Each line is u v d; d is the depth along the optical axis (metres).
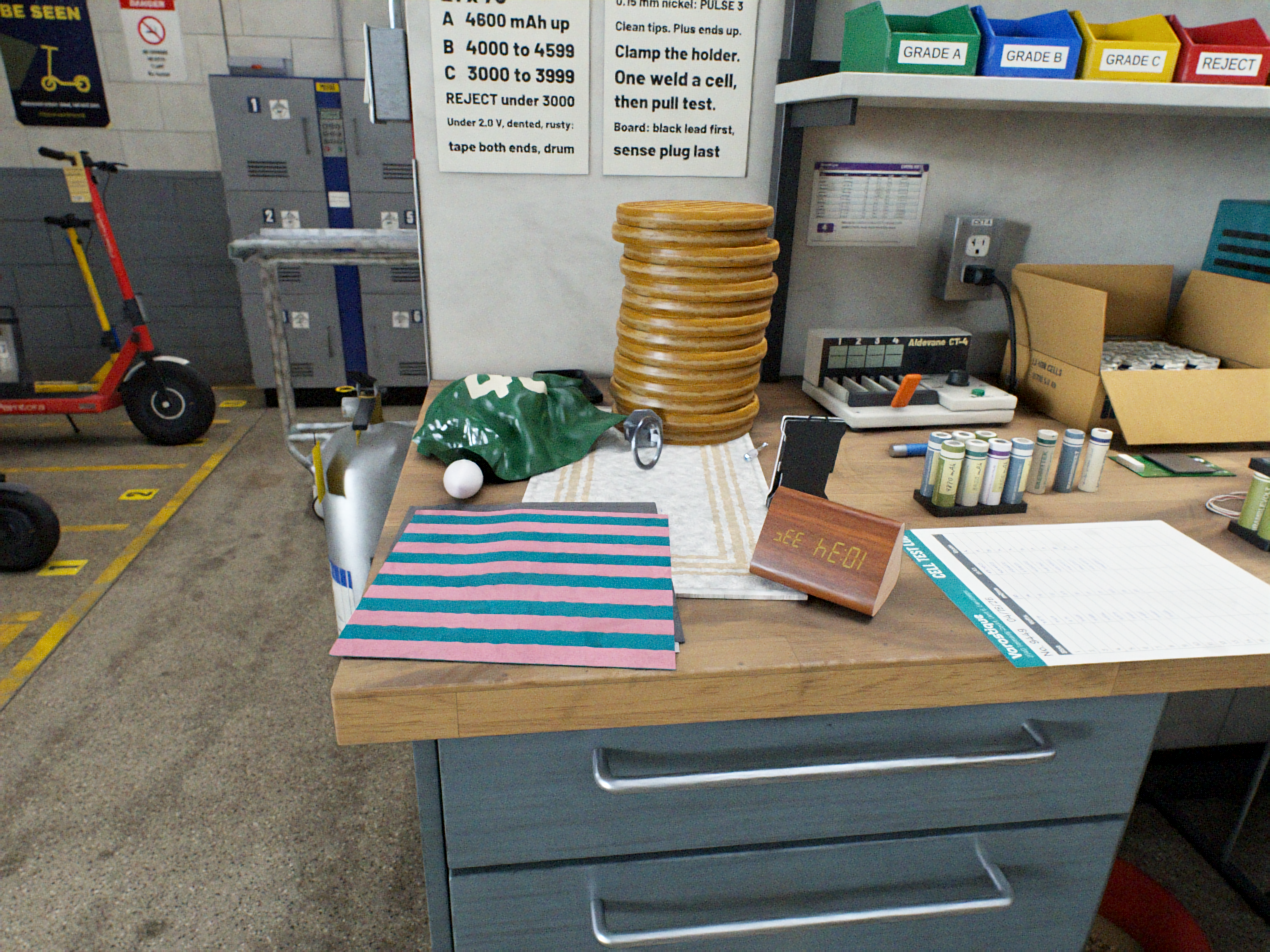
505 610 0.618
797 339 1.262
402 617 0.607
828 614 0.630
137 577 2.456
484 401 0.895
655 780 0.586
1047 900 0.743
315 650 2.129
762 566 0.653
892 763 0.607
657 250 0.883
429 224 1.134
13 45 3.659
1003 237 1.240
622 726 0.570
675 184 1.153
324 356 3.869
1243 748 1.720
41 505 2.434
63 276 4.043
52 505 2.909
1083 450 0.986
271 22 3.745
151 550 2.615
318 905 1.427
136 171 3.908
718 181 1.159
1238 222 1.154
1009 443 0.787
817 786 0.656
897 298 1.257
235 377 4.331
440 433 0.880
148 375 3.389
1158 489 0.877
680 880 0.678
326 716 1.889
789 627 0.612
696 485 0.848
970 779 0.674
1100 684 0.609
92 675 2.012
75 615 2.256
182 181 3.948
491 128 1.095
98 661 2.065
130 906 1.417
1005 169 1.202
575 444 0.919
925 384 1.096
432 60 1.058
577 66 1.079
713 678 0.564
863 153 1.168
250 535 2.726
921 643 0.596
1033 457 0.852
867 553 0.620
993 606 0.645
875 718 0.637
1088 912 0.757
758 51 1.101
